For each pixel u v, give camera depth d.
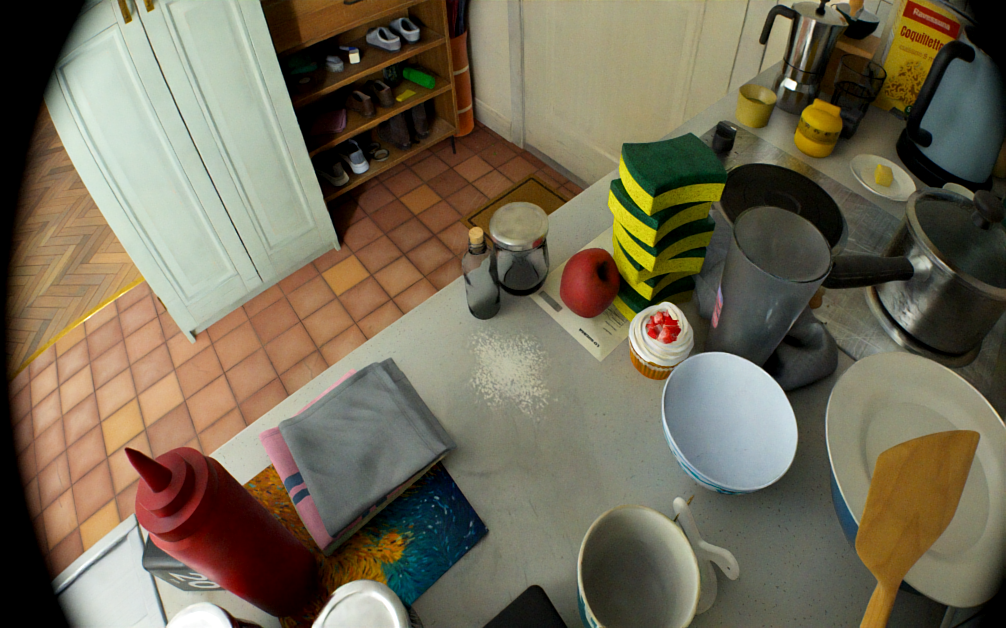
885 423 0.355
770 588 0.368
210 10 1.195
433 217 2.083
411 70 2.100
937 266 0.439
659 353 0.457
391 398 0.466
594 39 1.710
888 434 0.349
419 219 2.076
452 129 2.264
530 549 0.393
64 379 1.596
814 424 0.454
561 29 1.809
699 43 1.405
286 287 1.850
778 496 0.413
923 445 0.161
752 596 0.365
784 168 0.682
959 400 0.353
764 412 0.423
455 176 2.260
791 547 0.386
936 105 0.653
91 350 1.679
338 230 2.045
